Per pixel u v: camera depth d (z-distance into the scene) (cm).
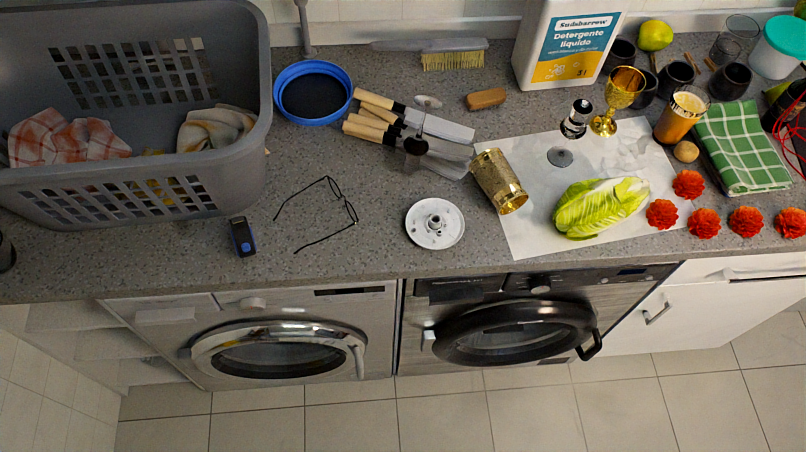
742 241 119.0
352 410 187.0
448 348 151.2
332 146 126.5
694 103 122.1
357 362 143.0
